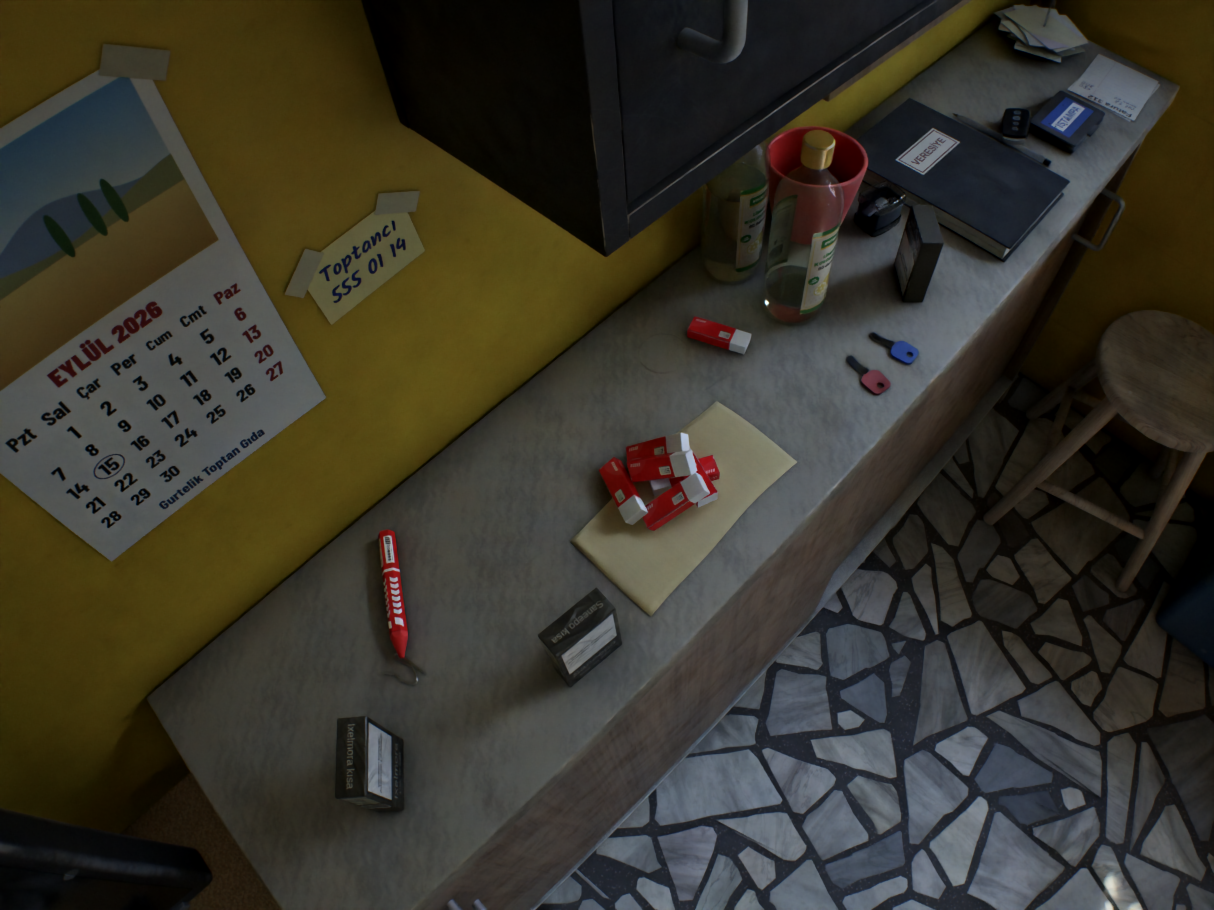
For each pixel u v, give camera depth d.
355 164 0.491
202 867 0.575
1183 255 1.264
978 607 1.477
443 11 0.366
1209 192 1.153
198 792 0.696
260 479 0.599
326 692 0.633
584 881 1.278
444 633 0.655
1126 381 1.204
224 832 0.675
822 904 1.225
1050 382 1.709
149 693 0.644
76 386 0.433
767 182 0.734
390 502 0.726
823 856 1.267
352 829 0.573
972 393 1.424
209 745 0.613
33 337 0.395
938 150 0.903
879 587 1.518
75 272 0.393
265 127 0.429
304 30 0.409
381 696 0.629
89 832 0.466
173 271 0.439
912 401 0.743
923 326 0.790
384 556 0.681
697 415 0.752
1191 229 1.221
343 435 0.641
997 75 1.020
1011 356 1.581
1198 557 1.387
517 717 0.613
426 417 0.709
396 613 0.652
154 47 0.355
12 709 0.531
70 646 0.544
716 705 1.199
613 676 0.625
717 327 0.791
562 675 0.604
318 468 0.642
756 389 0.763
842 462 0.713
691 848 1.293
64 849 0.424
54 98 0.332
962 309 0.798
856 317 0.802
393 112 0.487
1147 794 1.252
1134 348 1.239
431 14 0.376
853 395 0.751
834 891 1.235
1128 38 1.099
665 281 0.847
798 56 0.431
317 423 0.610
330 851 0.565
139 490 0.513
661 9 0.330
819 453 0.720
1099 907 1.163
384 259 0.558
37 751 0.575
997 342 1.277
